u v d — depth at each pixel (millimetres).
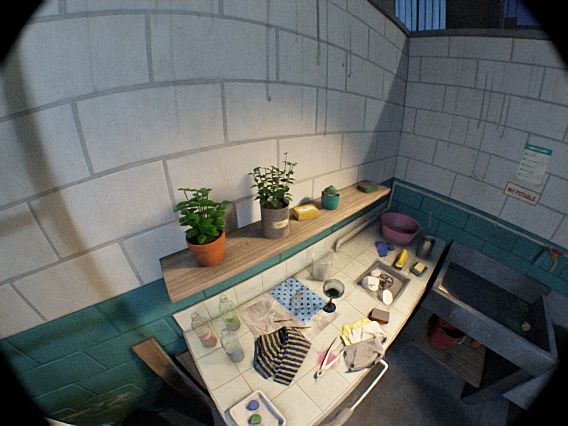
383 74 953
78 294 412
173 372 717
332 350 690
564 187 530
